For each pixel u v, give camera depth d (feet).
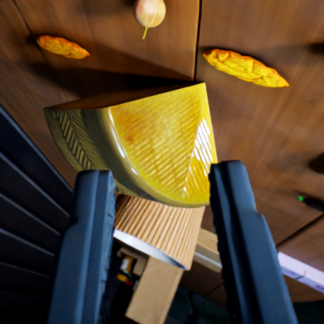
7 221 3.898
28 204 4.183
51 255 5.401
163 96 1.045
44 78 1.666
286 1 0.762
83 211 0.414
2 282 4.323
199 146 1.113
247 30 0.878
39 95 1.886
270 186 1.618
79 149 1.077
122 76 1.337
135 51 1.159
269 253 0.374
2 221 3.805
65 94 1.722
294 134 1.180
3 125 3.220
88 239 0.389
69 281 0.358
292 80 0.963
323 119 1.049
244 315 0.336
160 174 1.026
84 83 1.529
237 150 1.456
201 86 1.132
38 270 5.099
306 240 2.021
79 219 0.407
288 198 1.644
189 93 1.102
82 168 1.142
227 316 20.649
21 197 3.982
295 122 1.120
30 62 1.580
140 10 0.873
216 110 1.260
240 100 1.145
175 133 1.064
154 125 1.022
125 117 0.970
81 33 1.205
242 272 0.363
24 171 3.746
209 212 2.408
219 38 0.943
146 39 1.080
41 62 1.533
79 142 1.064
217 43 0.963
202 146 1.120
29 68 1.640
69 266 0.368
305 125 1.111
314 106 1.016
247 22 0.856
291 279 3.003
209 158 1.134
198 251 3.095
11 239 4.130
